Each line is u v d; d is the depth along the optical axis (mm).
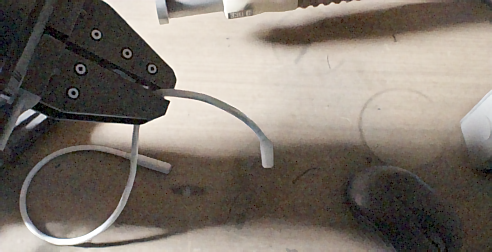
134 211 464
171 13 481
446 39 533
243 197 469
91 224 459
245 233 456
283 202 467
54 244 453
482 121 451
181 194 470
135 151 388
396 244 421
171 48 530
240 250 450
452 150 486
